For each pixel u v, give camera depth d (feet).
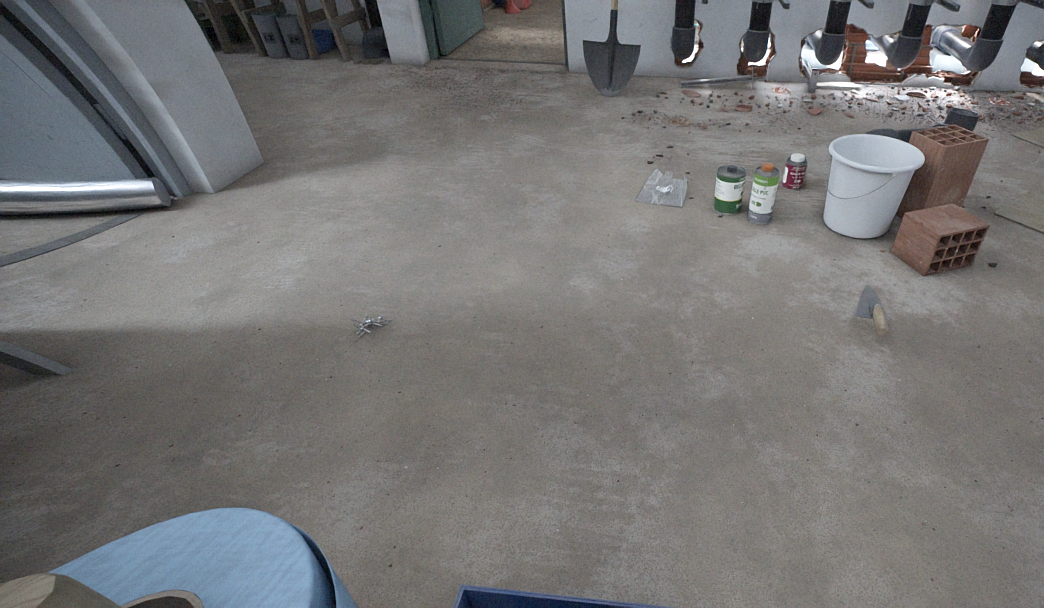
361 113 9.417
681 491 3.742
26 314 5.118
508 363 4.693
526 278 5.690
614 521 3.564
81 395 4.374
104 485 3.763
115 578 0.756
